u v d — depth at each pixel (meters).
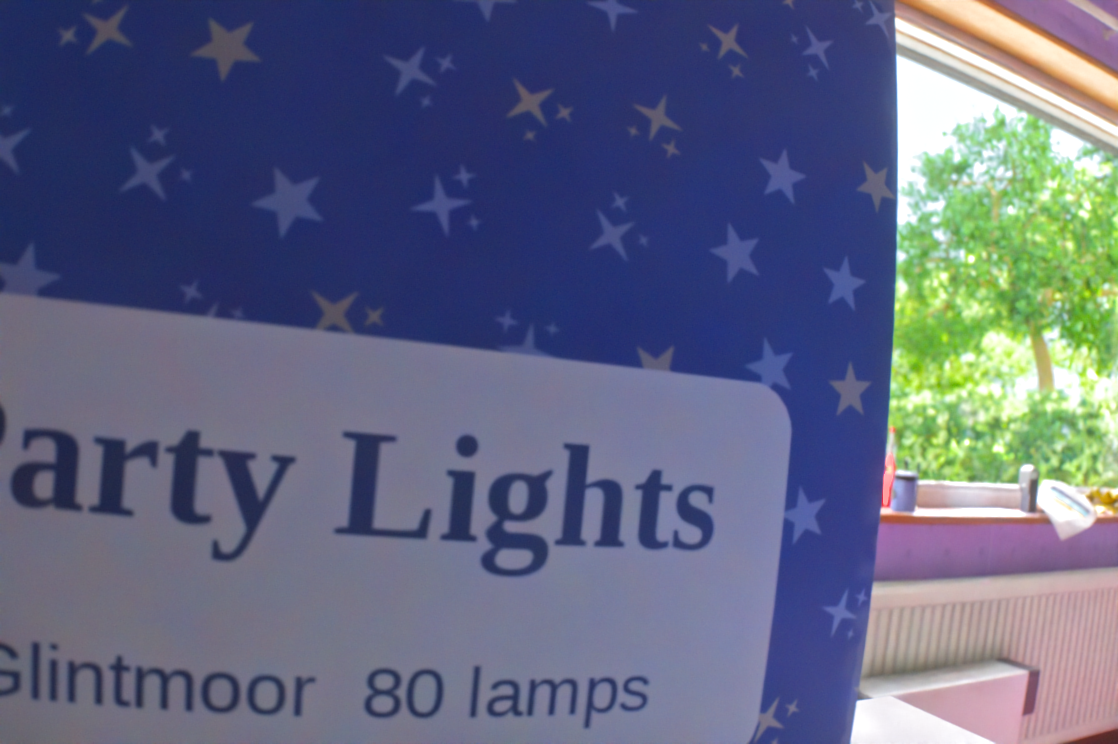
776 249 0.227
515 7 0.202
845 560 0.232
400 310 0.190
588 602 0.203
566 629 0.201
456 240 0.195
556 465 0.202
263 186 0.180
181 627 0.170
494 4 0.201
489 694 0.194
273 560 0.178
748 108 0.226
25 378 0.161
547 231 0.203
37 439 0.161
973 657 1.593
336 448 0.184
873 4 0.246
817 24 0.236
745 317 0.222
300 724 0.179
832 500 0.231
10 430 0.159
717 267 0.219
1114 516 1.886
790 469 0.226
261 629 0.176
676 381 0.214
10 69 0.161
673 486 0.212
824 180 0.234
